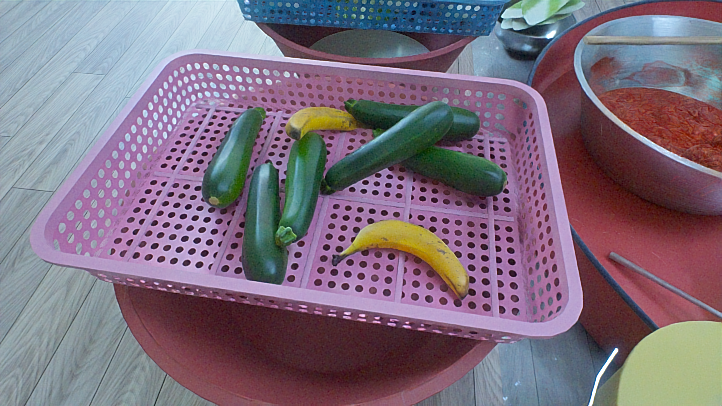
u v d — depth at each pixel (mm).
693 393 351
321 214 537
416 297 680
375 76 605
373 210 791
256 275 434
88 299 679
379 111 595
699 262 730
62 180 837
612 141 758
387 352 624
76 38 1163
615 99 966
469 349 435
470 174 521
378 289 473
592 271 595
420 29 807
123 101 994
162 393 591
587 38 838
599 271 578
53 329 647
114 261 400
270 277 435
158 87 590
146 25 1210
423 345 560
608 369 617
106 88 1024
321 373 602
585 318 635
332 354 622
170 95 1010
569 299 380
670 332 391
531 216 503
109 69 1073
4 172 849
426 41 1123
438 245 475
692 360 371
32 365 613
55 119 951
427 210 543
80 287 692
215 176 508
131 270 394
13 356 621
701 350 377
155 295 508
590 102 777
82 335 642
